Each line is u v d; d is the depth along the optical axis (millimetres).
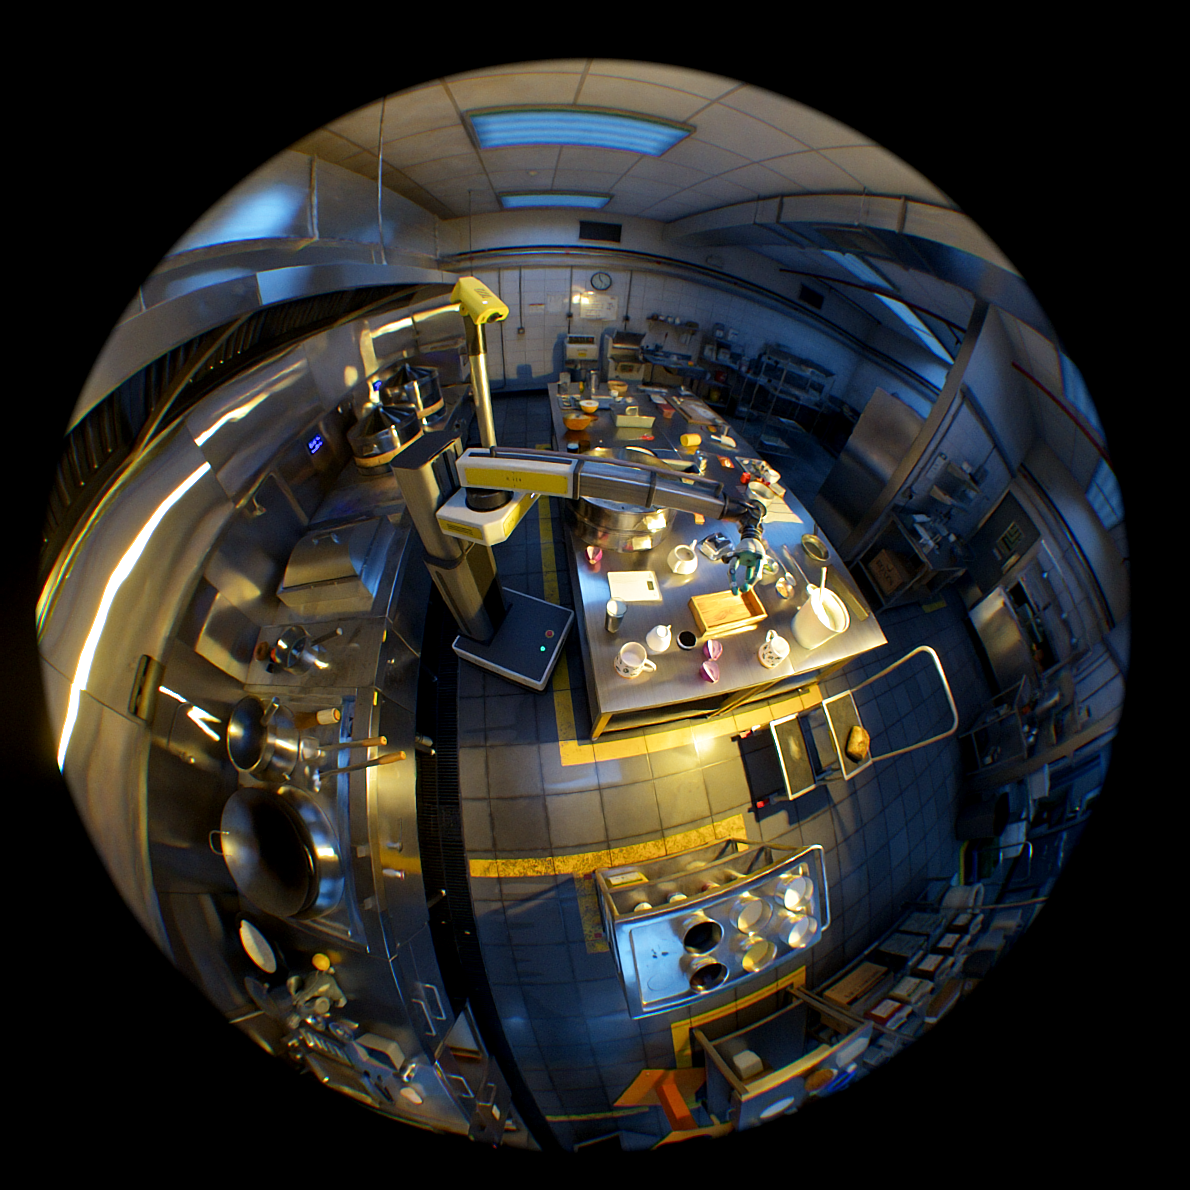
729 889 616
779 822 1331
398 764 998
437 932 909
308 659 901
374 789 761
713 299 3025
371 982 299
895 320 1695
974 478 1159
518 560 2307
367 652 989
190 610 532
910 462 1410
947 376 728
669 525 1285
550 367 4018
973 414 775
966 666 1910
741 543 747
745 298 2919
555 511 2640
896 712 1679
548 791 1456
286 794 595
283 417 1049
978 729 1168
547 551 2371
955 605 2499
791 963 718
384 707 996
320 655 956
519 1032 518
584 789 1473
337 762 786
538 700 1738
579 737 1633
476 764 1504
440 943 869
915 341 1860
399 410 1522
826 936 780
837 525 2444
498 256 2265
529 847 1276
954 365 599
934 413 1000
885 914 714
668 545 1362
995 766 811
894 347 2418
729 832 1326
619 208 1617
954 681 1805
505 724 1645
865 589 2422
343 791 758
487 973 790
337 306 977
